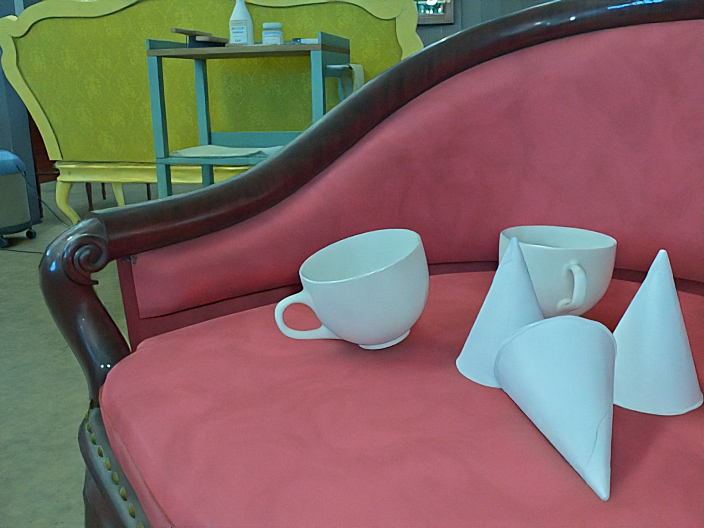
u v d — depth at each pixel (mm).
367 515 326
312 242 707
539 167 764
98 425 557
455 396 439
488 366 453
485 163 768
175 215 634
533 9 767
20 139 3525
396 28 2502
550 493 335
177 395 462
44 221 3751
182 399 456
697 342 523
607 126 734
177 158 2267
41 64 2876
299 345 533
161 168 2288
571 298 534
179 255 633
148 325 670
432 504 331
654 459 362
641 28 726
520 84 756
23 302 2310
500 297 455
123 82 2821
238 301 739
